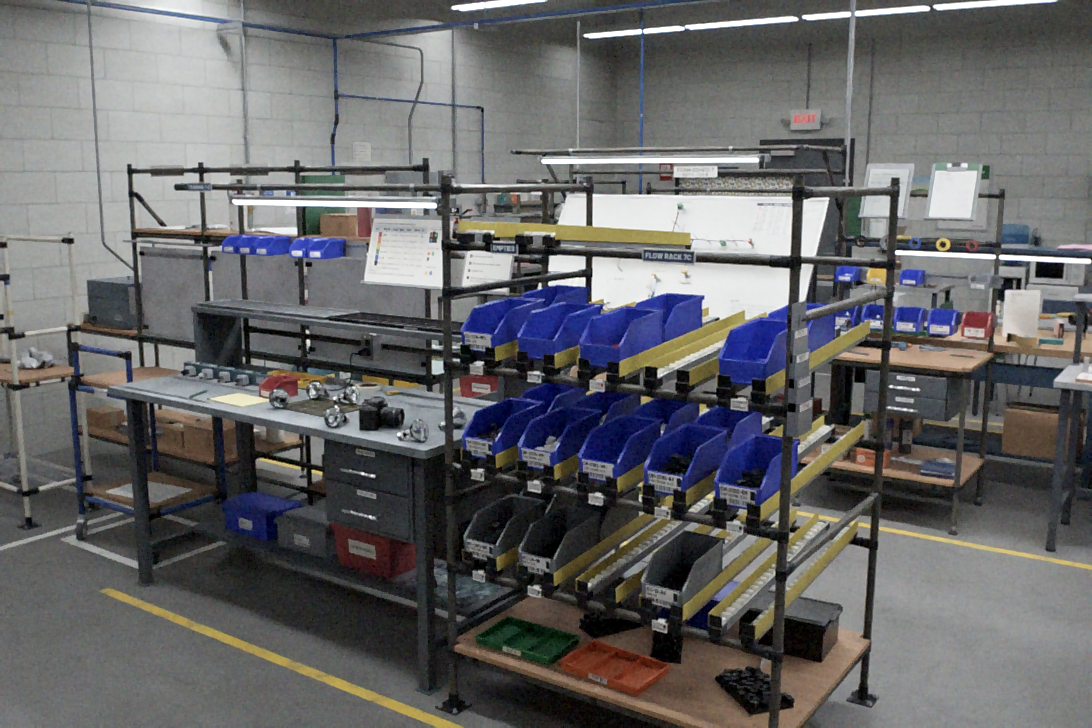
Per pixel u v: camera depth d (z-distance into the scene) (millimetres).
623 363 2911
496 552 3265
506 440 3248
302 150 8216
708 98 11422
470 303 10201
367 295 4812
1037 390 8736
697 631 2880
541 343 3045
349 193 8670
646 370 2849
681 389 2789
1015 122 9667
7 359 5661
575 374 4435
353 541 4157
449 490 3335
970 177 5415
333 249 4366
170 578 4591
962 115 9930
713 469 2979
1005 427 5941
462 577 4102
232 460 5688
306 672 3720
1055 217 9588
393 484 3508
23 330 6457
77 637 3984
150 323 5826
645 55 11786
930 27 10053
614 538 3424
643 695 3092
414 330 3927
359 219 4844
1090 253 5489
